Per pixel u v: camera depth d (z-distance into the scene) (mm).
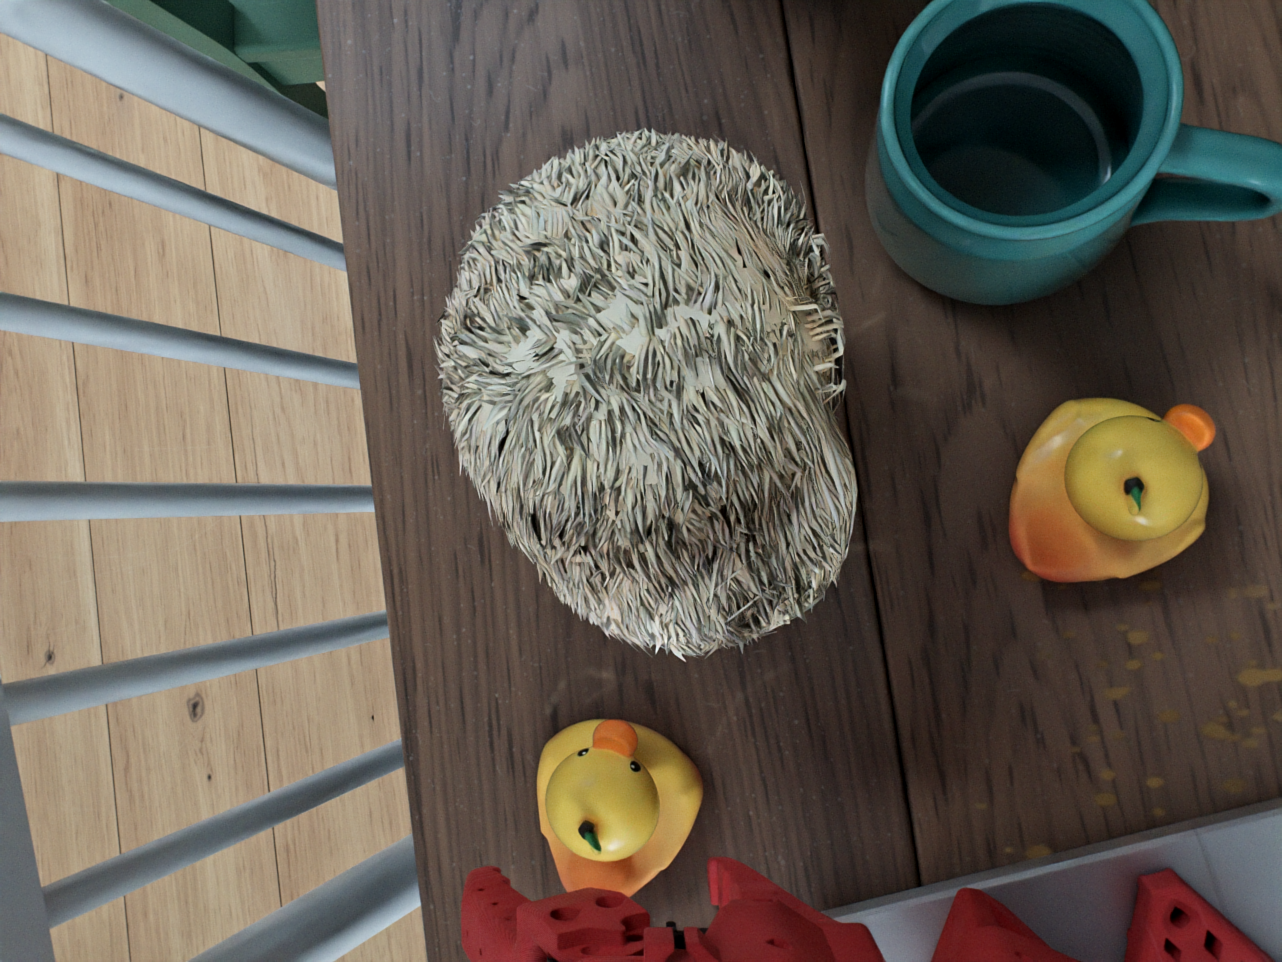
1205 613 322
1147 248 332
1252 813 308
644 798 318
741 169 259
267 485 476
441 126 388
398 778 1163
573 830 318
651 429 228
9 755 339
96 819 1244
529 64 381
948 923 289
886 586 344
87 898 357
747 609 252
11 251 1315
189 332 447
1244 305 325
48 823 1258
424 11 392
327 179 563
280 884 1187
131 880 373
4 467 1299
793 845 346
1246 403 323
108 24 415
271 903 1189
